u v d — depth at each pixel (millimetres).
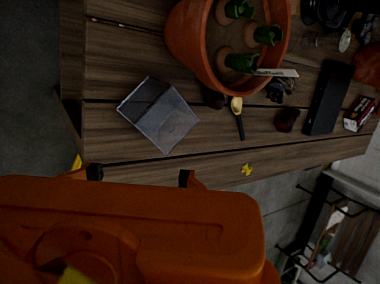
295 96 628
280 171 728
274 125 623
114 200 158
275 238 3001
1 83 935
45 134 1092
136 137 407
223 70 311
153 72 381
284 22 316
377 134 2698
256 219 149
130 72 360
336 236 2965
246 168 615
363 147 1083
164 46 375
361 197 2713
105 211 147
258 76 343
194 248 123
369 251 2675
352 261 2828
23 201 151
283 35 324
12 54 922
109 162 395
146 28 351
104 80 343
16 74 952
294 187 2771
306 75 622
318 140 803
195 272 113
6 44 901
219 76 322
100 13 310
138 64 362
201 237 135
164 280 115
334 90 680
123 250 120
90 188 169
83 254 119
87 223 117
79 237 118
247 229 139
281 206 2760
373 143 2735
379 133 2681
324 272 3114
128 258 122
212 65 310
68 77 831
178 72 406
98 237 118
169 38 344
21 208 147
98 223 118
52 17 950
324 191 3055
